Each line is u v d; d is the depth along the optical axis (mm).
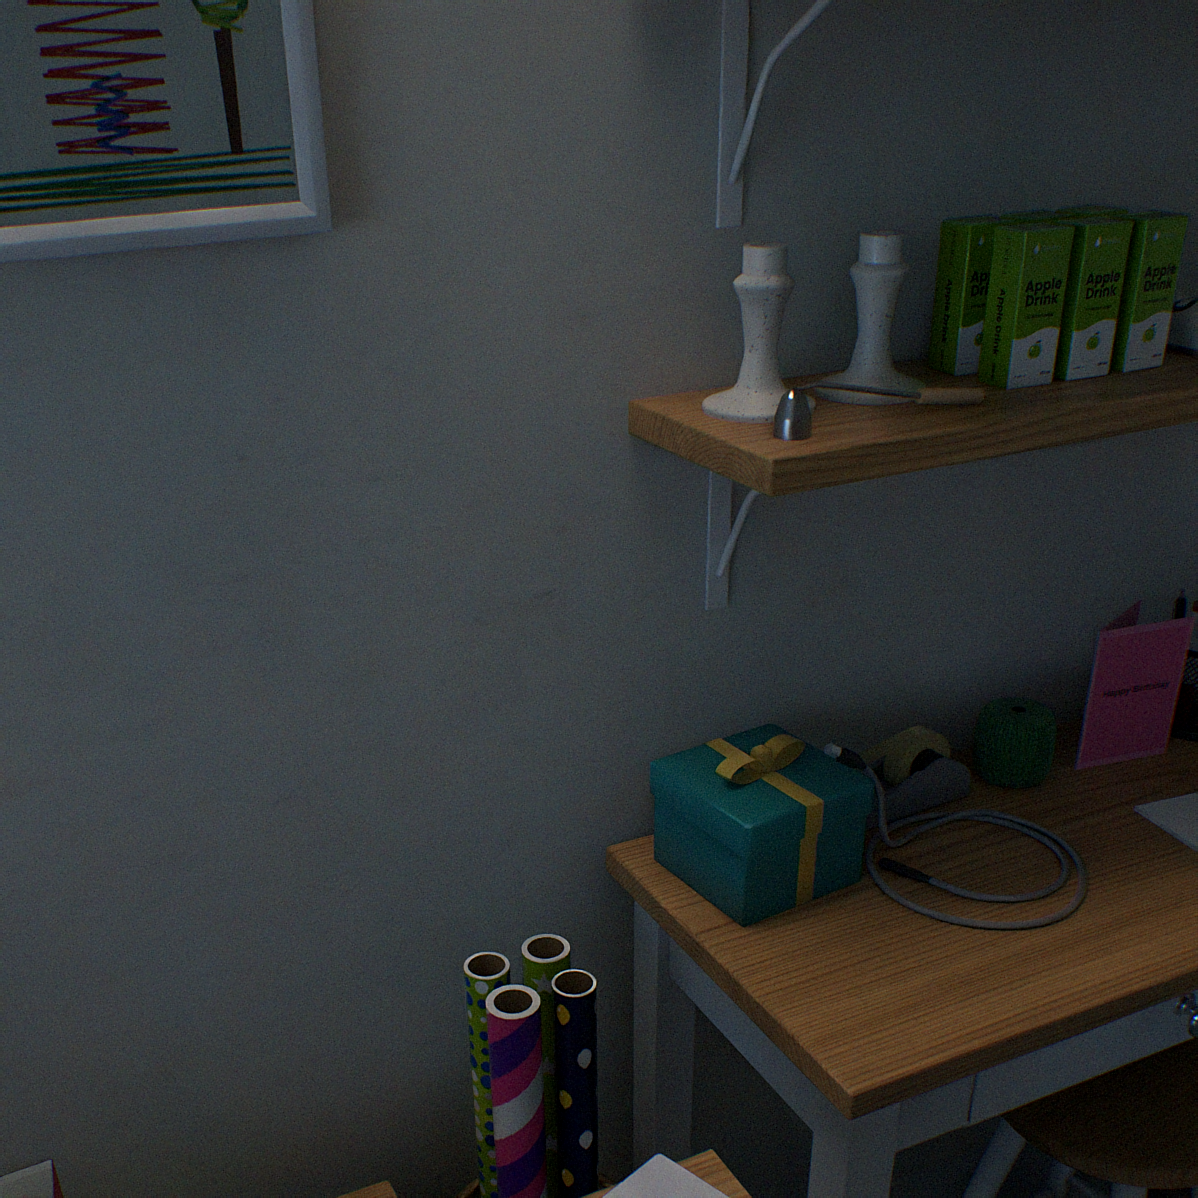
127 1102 1185
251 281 933
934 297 1168
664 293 1063
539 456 1080
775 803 1108
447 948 1257
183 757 1066
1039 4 1088
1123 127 1172
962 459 988
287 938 1179
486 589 1112
